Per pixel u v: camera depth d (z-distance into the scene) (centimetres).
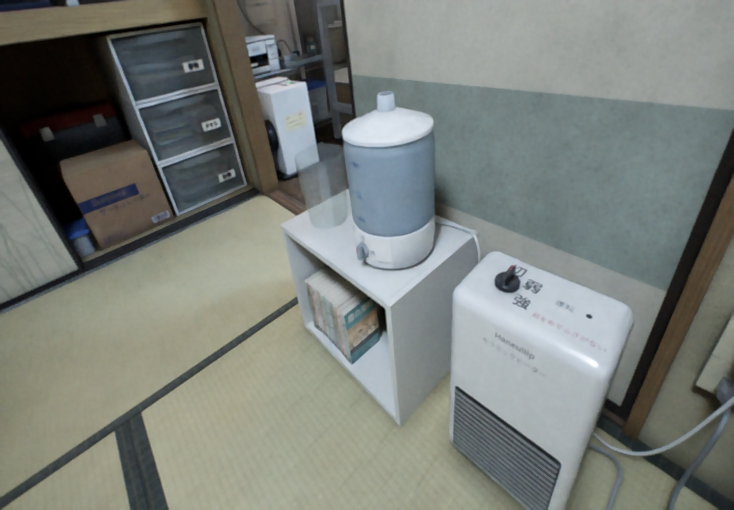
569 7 52.9
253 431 79.7
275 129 184.0
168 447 78.9
